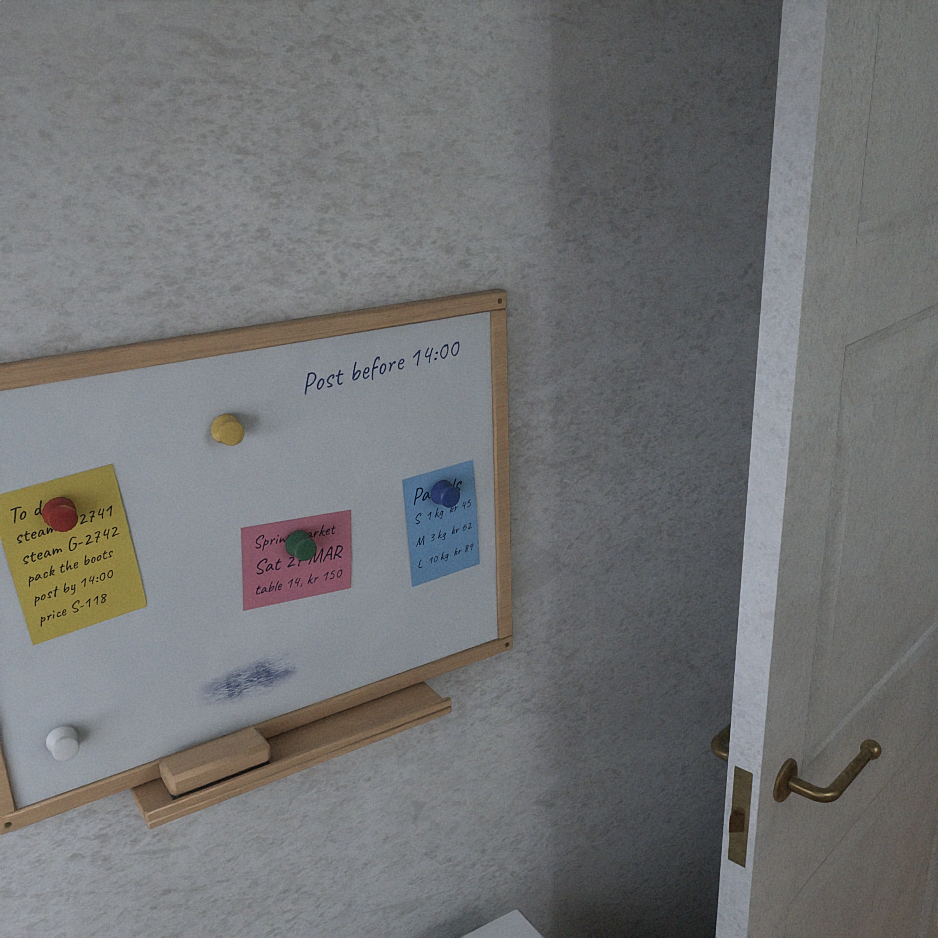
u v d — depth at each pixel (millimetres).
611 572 1306
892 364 1135
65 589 910
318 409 996
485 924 1370
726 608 1456
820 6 828
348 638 1095
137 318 891
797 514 1010
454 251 1044
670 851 1553
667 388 1266
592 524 1263
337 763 1153
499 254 1075
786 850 1210
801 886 1285
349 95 936
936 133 1074
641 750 1444
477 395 1095
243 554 996
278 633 1045
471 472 1119
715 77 1165
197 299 914
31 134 805
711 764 1545
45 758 947
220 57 865
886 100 967
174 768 983
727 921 1187
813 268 913
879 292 1042
